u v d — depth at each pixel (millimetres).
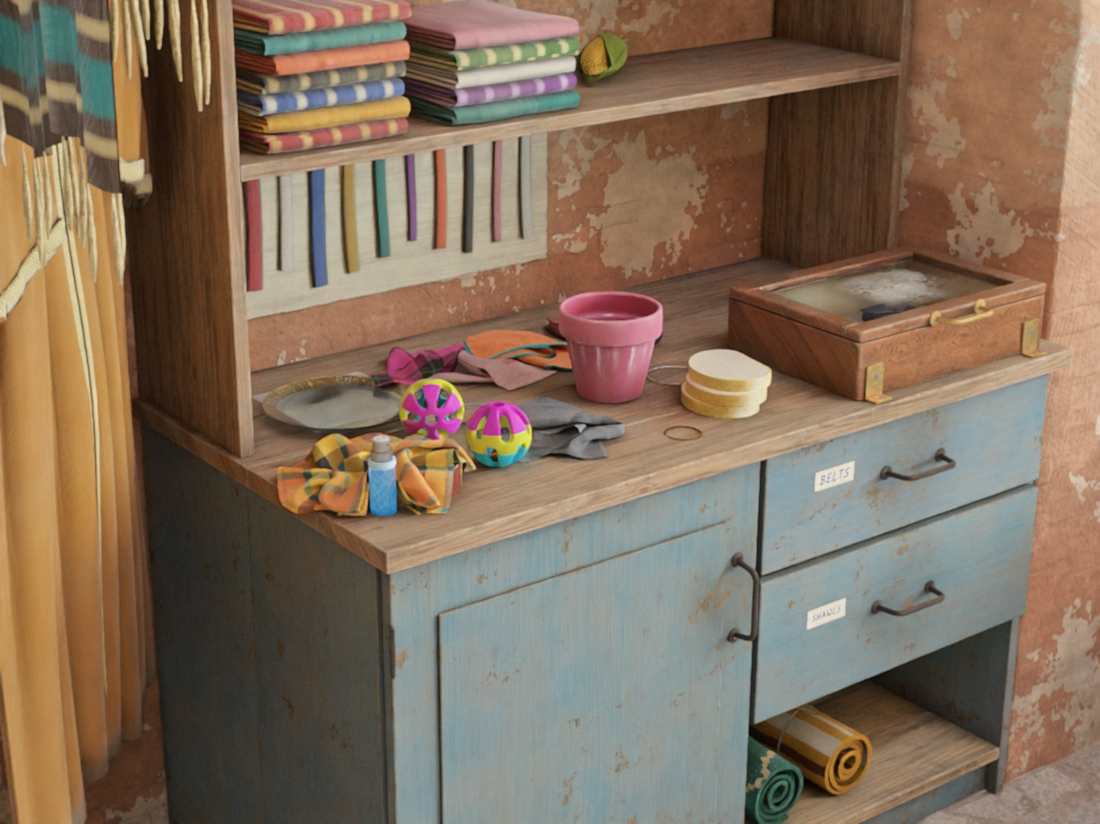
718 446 2602
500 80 2664
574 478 2496
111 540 2447
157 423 2712
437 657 2404
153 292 2658
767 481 2679
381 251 2935
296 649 2542
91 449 2350
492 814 2529
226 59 2381
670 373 2871
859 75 3051
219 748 2799
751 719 2809
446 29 2637
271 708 2637
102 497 2415
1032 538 3092
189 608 2781
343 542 2361
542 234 3121
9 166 2030
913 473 2866
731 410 2696
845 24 3176
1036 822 3197
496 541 2410
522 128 2682
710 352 2792
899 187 3179
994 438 2960
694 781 2753
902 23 3080
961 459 2926
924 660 3337
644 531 2561
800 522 2744
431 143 2598
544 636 2497
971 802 3255
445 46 2637
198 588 2742
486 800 2516
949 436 2893
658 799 2717
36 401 2188
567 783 2598
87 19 1033
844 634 2873
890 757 3209
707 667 2703
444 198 2978
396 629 2352
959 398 2850
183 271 2573
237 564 2628
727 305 3179
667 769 2711
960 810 3228
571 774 2598
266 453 2571
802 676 2841
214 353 2551
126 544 2514
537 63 2700
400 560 2300
